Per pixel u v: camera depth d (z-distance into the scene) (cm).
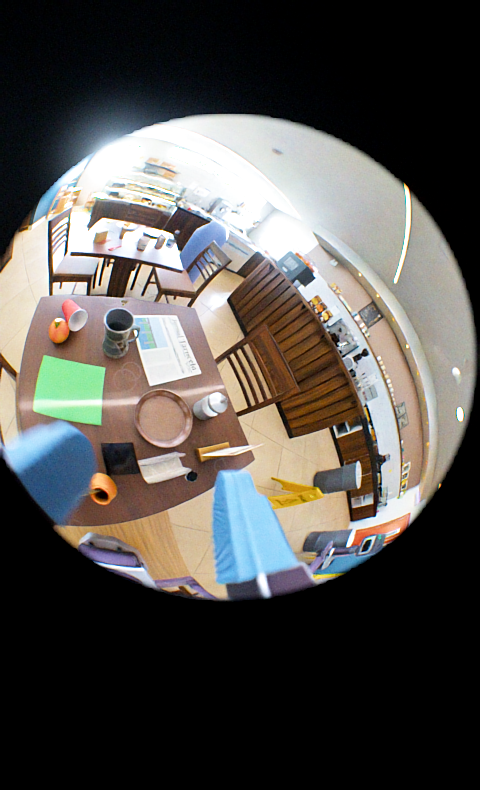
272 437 170.6
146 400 41.4
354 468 134.1
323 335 150.6
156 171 161.9
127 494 23.0
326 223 215.8
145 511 22.4
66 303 29.8
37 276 56.8
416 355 141.7
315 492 87.3
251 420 165.1
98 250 52.1
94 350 37.1
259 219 433.4
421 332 118.1
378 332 248.6
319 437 242.9
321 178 76.8
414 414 159.2
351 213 107.2
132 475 27.4
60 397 23.3
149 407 41.1
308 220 287.3
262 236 463.6
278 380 81.0
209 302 233.1
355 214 100.9
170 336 59.2
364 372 278.0
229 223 399.5
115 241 63.8
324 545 59.4
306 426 169.2
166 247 78.5
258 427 165.8
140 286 159.4
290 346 187.7
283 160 78.8
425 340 110.9
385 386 234.7
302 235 356.9
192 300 149.5
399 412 191.9
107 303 46.7
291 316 184.9
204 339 71.7
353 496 191.6
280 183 174.3
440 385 75.0
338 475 145.8
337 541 52.7
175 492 31.2
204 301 226.1
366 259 189.1
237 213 404.0
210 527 71.9
